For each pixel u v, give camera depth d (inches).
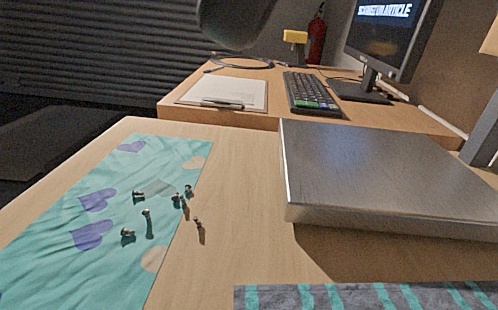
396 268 11.41
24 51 103.04
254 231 12.42
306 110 25.15
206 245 11.41
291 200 12.00
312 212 12.10
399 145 18.81
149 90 109.24
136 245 10.98
